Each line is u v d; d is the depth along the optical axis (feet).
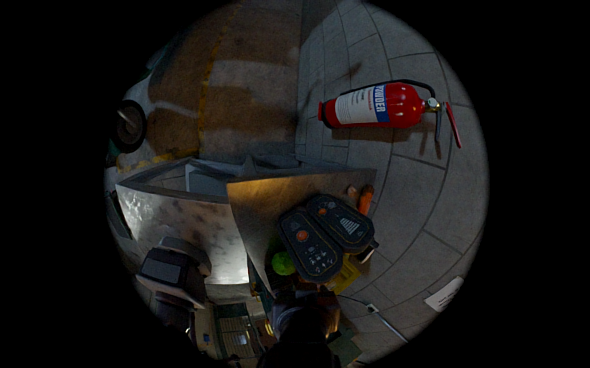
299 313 0.205
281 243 0.743
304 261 0.366
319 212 0.595
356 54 0.774
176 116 1.351
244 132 2.582
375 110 0.664
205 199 0.715
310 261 0.359
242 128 2.512
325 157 2.162
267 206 0.578
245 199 0.504
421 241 0.571
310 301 0.275
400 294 0.540
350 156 1.581
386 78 0.641
